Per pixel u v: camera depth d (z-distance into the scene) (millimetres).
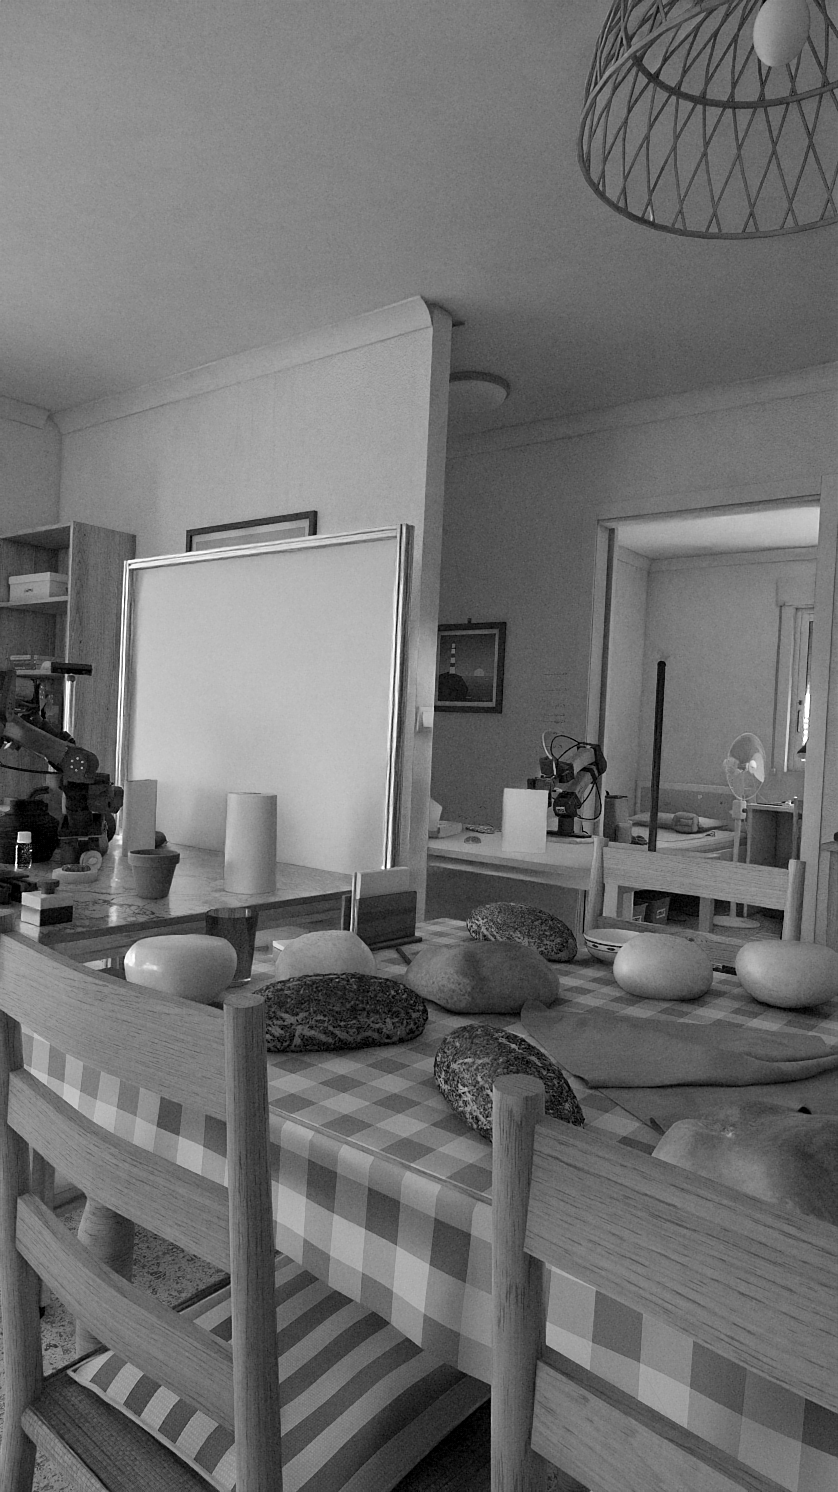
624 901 5108
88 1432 853
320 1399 863
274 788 2722
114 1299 731
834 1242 378
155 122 2173
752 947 1298
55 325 3328
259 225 2599
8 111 2158
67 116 2166
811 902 3414
